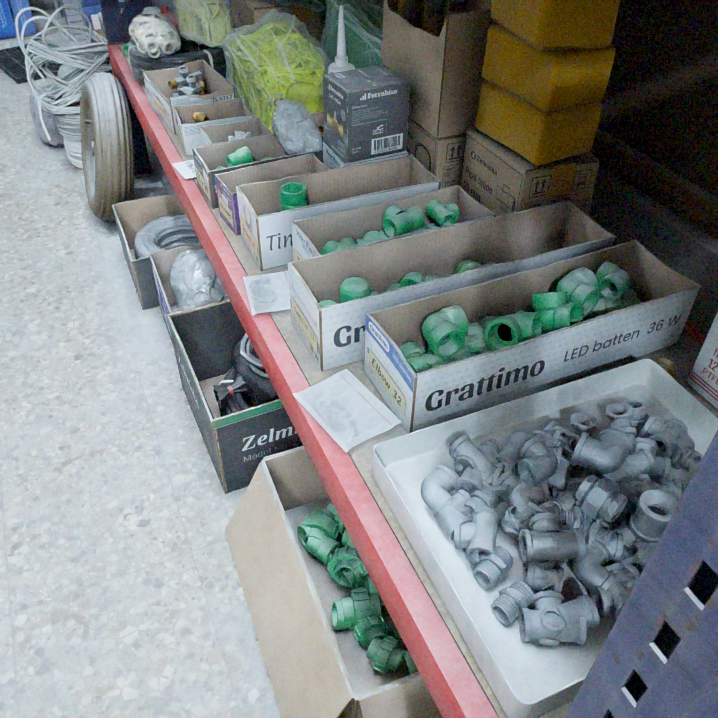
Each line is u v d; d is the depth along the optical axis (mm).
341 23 1163
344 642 1064
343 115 1145
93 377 1526
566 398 868
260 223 1050
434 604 674
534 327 870
